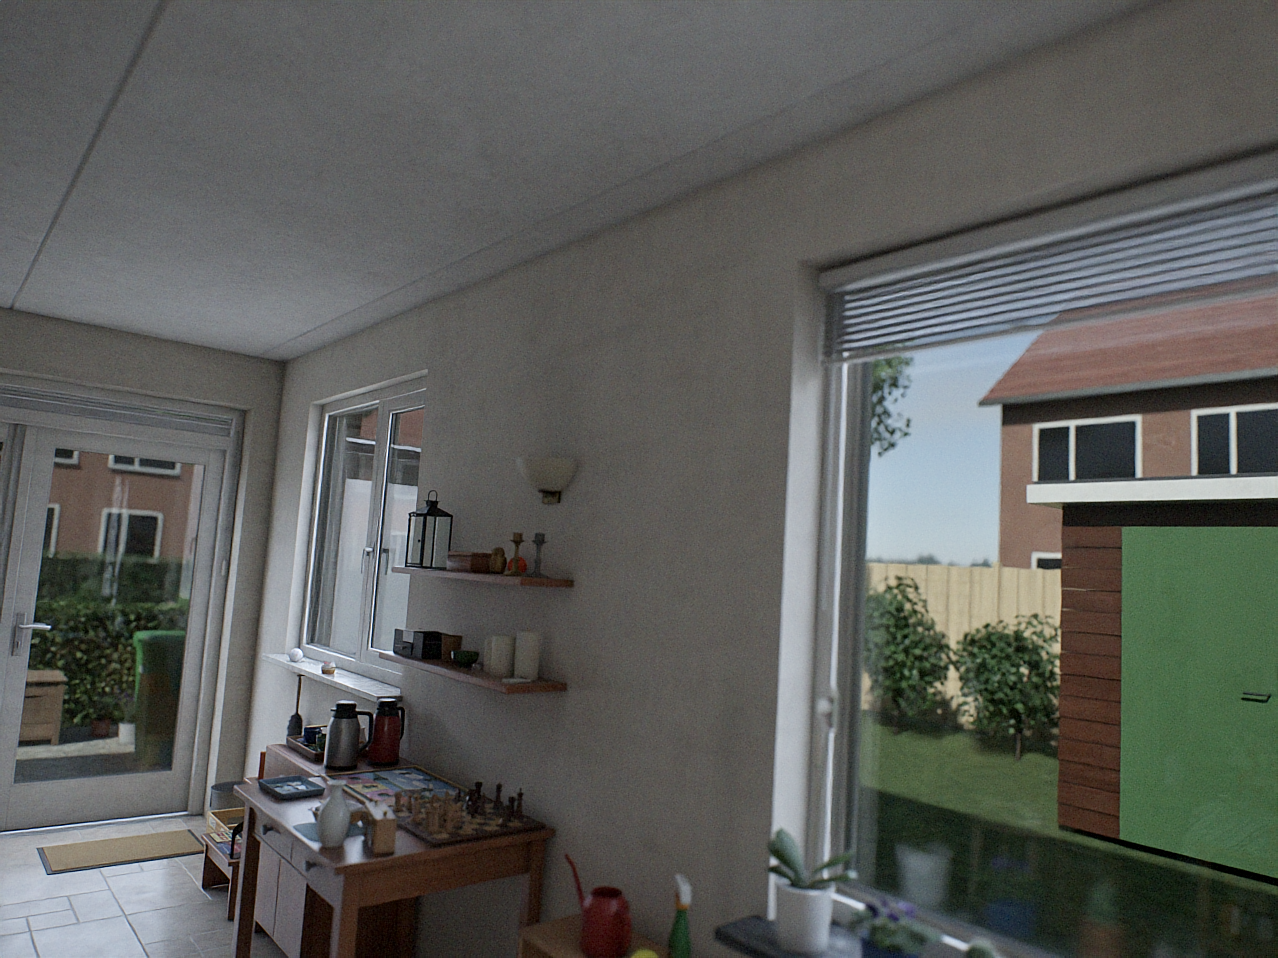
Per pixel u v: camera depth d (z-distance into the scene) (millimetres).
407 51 1900
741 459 2260
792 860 1928
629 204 2639
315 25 1822
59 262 3521
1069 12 1632
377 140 2322
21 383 4467
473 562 2974
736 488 2262
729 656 2212
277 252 3255
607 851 2480
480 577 2799
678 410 2468
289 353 4945
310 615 4676
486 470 3242
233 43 1904
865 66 1852
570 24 1770
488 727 3030
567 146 2294
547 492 2854
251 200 2776
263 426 5091
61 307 4226
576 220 2786
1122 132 1612
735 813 2136
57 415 4565
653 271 2626
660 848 2319
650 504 2513
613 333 2743
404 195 2670
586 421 2798
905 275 2097
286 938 3156
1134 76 1606
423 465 3642
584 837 2565
